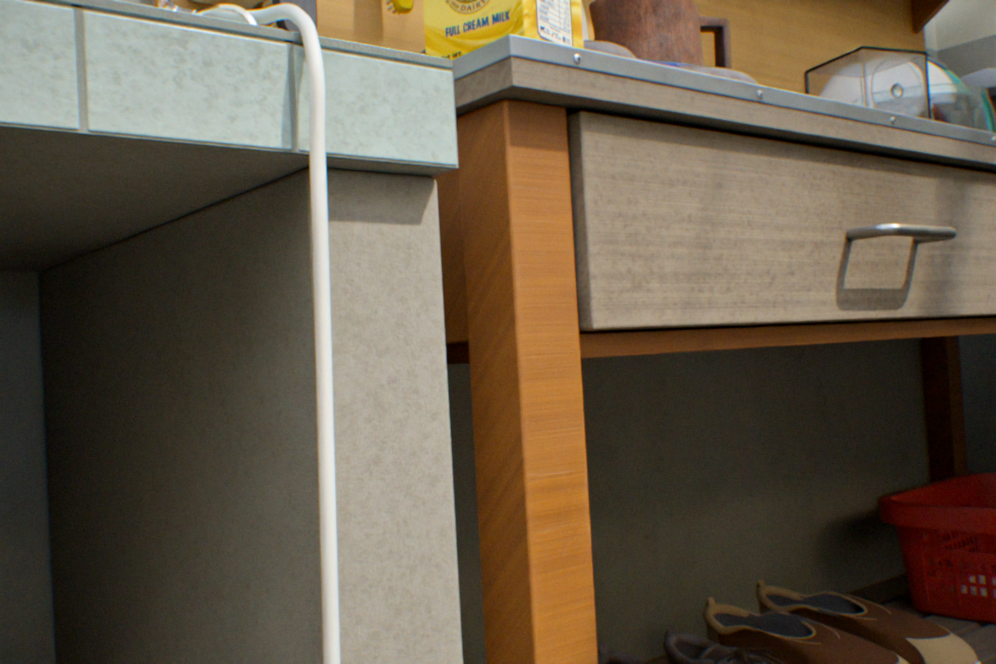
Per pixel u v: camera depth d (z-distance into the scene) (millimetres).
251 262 550
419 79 516
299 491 513
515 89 563
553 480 585
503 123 579
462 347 701
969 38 1926
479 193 598
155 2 987
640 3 992
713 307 671
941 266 865
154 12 431
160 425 670
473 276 606
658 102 630
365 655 501
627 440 1378
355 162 498
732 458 1517
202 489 616
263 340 541
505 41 558
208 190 550
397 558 515
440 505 534
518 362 575
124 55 421
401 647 514
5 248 740
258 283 544
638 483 1387
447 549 535
